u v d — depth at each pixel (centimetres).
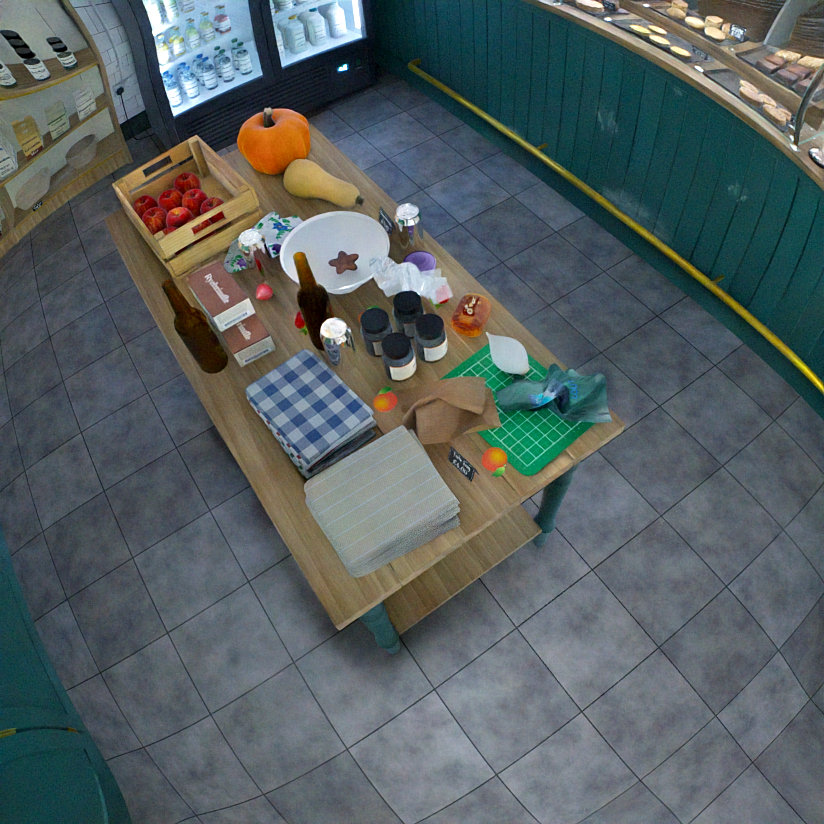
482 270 253.3
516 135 265.6
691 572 183.4
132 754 159.1
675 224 225.1
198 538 198.6
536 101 252.2
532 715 165.4
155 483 210.0
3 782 118.8
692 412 212.6
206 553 195.7
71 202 301.6
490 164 288.9
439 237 264.9
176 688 173.3
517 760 159.1
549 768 157.2
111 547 198.2
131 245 160.8
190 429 220.8
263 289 143.6
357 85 323.3
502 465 120.0
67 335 249.2
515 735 162.9
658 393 217.4
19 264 280.7
